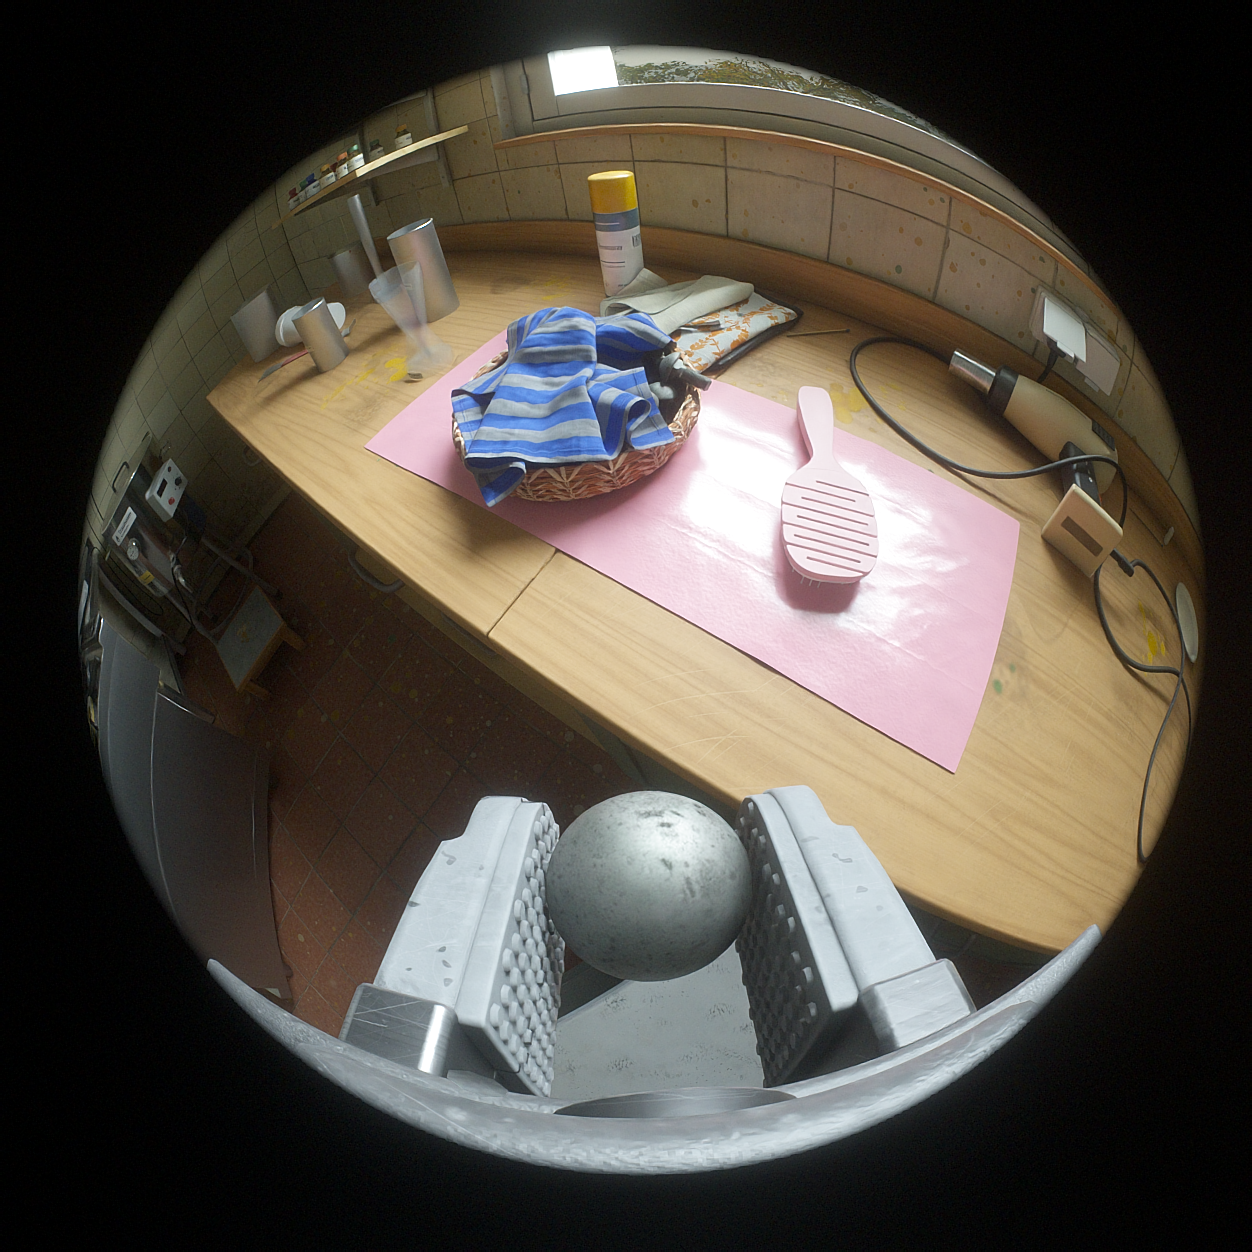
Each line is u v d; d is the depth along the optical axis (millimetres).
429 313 618
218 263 759
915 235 393
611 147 486
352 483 469
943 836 264
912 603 345
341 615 1475
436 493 443
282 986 742
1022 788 268
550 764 1204
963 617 335
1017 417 397
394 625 1435
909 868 259
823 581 341
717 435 440
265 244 944
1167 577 320
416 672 1353
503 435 373
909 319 489
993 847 252
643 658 347
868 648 332
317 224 906
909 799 281
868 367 487
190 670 1439
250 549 1699
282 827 1136
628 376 384
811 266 511
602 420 376
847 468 410
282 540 1689
